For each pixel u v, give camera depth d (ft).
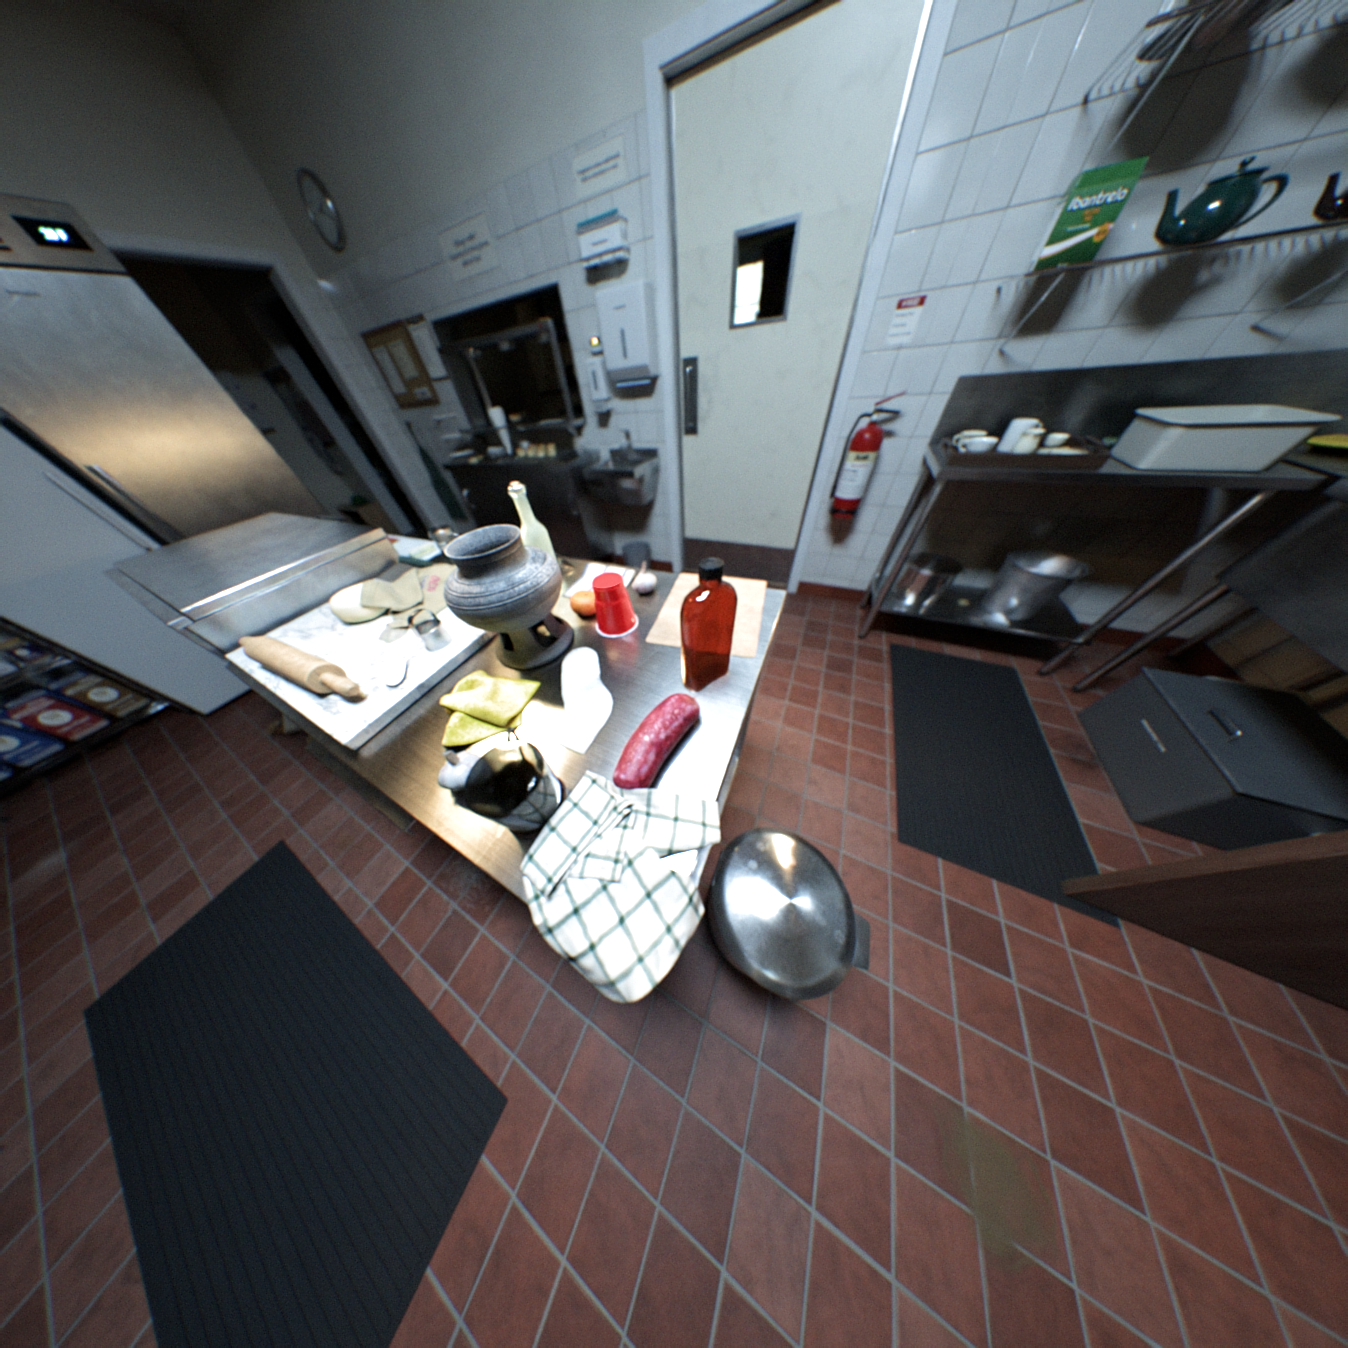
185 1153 2.460
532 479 7.132
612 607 1.913
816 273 4.102
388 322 7.126
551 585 1.649
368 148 5.111
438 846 4.034
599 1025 2.776
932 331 3.907
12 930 3.795
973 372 3.981
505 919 3.410
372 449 16.266
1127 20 2.424
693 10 3.150
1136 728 3.619
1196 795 2.967
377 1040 2.823
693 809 1.192
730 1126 2.329
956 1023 2.565
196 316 8.897
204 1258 2.133
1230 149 2.558
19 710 4.924
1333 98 2.300
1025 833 3.451
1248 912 2.206
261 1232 2.182
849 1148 2.210
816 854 2.270
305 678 1.688
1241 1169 1.980
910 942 2.944
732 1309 1.859
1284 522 3.668
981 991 2.670
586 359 5.882
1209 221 2.479
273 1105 2.600
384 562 3.057
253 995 3.133
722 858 2.349
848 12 2.930
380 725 1.675
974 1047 2.464
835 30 3.011
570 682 1.786
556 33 3.612
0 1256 2.211
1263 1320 1.673
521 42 3.760
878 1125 2.262
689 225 4.299
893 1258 1.917
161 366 4.590
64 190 4.731
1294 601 2.711
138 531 5.022
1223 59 2.372
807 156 3.547
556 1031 2.776
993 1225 1.949
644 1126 2.369
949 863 3.348
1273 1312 1.683
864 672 5.375
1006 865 3.261
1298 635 2.637
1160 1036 2.391
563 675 1.827
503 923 3.386
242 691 6.522
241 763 5.352
